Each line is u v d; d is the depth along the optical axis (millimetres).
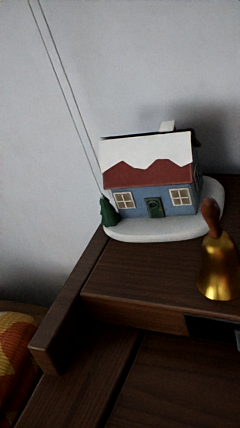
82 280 711
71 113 849
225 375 626
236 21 651
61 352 672
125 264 712
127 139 704
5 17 773
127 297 669
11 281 1273
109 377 658
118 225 751
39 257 1159
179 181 688
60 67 796
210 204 574
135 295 668
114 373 660
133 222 747
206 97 738
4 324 1015
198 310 627
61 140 897
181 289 656
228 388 614
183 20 675
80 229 1040
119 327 709
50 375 682
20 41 792
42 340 655
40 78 824
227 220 722
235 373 625
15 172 997
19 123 907
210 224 591
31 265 1193
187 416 602
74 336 696
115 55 747
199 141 793
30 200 1037
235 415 589
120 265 713
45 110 865
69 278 720
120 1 690
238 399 601
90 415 627
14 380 958
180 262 689
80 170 929
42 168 962
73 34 749
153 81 752
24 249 1160
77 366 682
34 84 837
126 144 704
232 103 729
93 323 726
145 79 755
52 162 942
